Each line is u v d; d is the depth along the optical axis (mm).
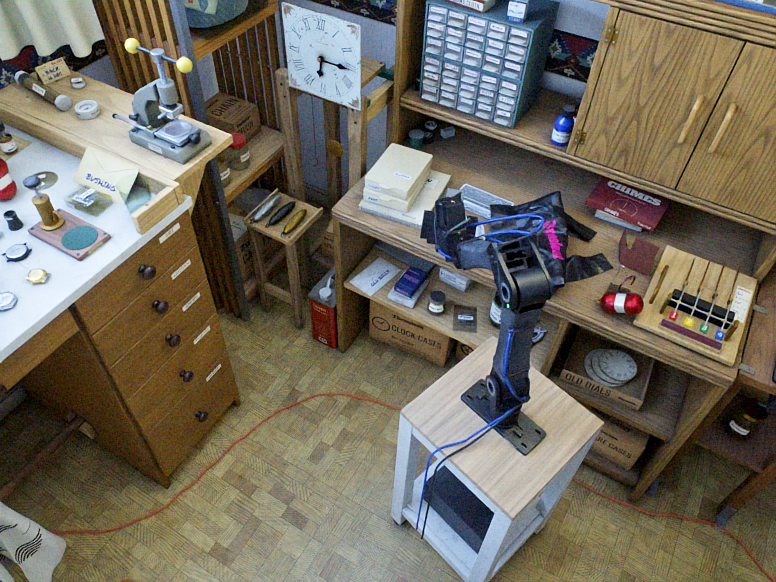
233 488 1895
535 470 1293
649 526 1842
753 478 1694
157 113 1423
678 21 1283
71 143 1457
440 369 2198
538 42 1559
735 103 1328
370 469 1944
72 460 1945
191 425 1825
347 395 2120
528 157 1911
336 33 1523
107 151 1423
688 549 1800
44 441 1986
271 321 2327
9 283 1221
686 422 1554
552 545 1800
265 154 2026
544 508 1688
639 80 1402
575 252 1640
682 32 1293
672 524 1847
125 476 1914
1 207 1367
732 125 1360
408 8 1614
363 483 1914
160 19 1518
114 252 1282
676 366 1440
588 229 1696
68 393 1745
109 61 1854
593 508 1875
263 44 1895
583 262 1591
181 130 1404
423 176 1748
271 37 1859
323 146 2529
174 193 1351
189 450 1874
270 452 1976
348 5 2034
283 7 1557
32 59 1644
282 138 2087
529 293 1096
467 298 1925
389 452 1984
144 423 1611
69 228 1309
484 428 1315
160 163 1398
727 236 1692
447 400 1401
